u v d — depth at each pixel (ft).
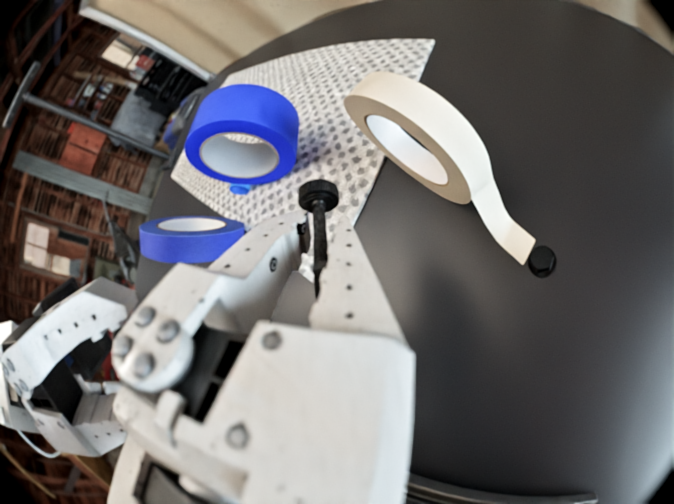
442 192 0.542
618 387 0.223
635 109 0.232
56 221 5.689
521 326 0.430
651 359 0.167
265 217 0.884
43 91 2.825
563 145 0.421
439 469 0.420
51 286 5.528
